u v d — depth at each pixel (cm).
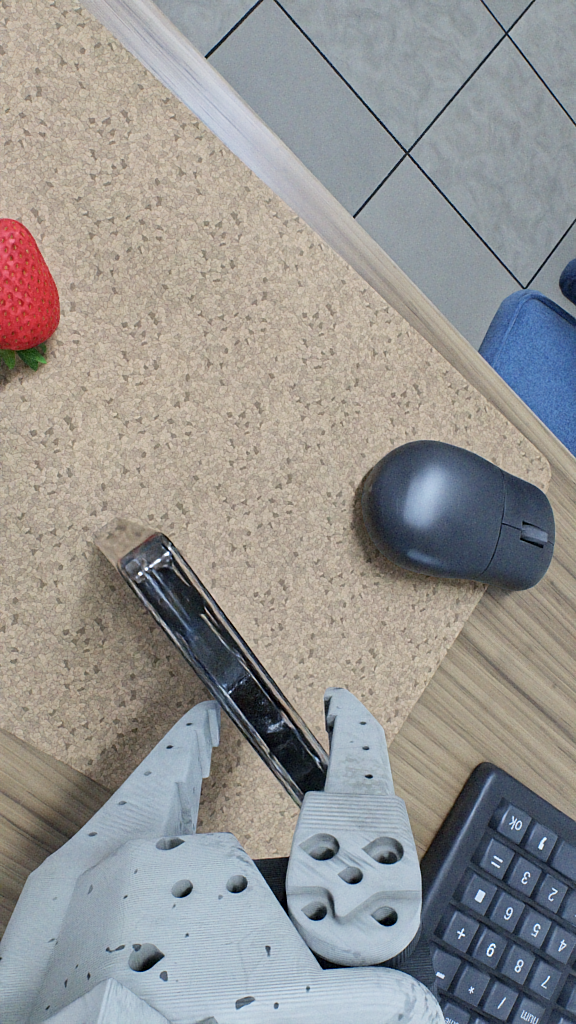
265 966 8.3
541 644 35.7
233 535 29.0
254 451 29.2
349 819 10.7
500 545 29.4
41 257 22.6
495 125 121.0
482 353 69.6
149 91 27.2
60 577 26.5
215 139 28.2
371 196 112.7
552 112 125.4
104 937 9.0
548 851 33.7
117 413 27.1
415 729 33.1
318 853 10.3
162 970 8.4
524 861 33.1
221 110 28.7
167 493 27.9
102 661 27.2
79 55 26.2
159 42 27.7
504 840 33.4
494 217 121.6
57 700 26.6
